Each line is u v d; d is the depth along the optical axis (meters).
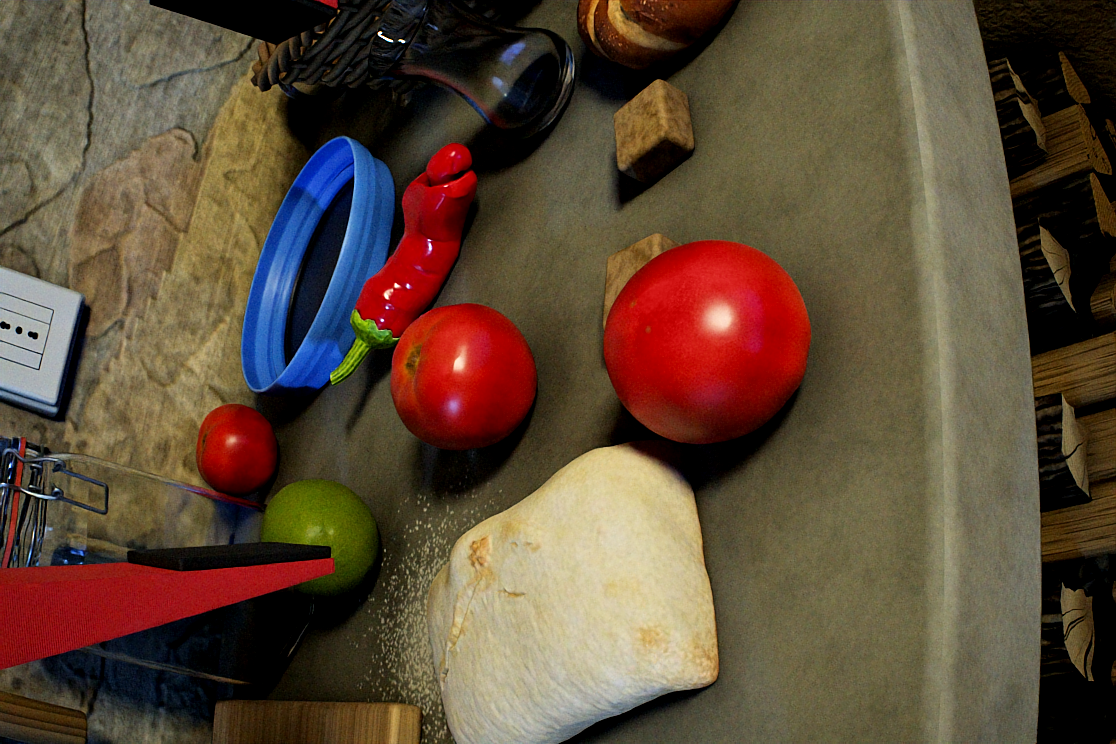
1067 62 0.835
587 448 0.387
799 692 0.270
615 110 0.440
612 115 0.441
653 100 0.384
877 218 0.297
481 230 0.512
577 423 0.397
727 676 0.294
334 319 0.584
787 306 0.285
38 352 0.623
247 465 0.628
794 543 0.289
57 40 0.697
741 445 0.320
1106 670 0.648
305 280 0.712
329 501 0.473
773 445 0.308
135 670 0.645
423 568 0.463
